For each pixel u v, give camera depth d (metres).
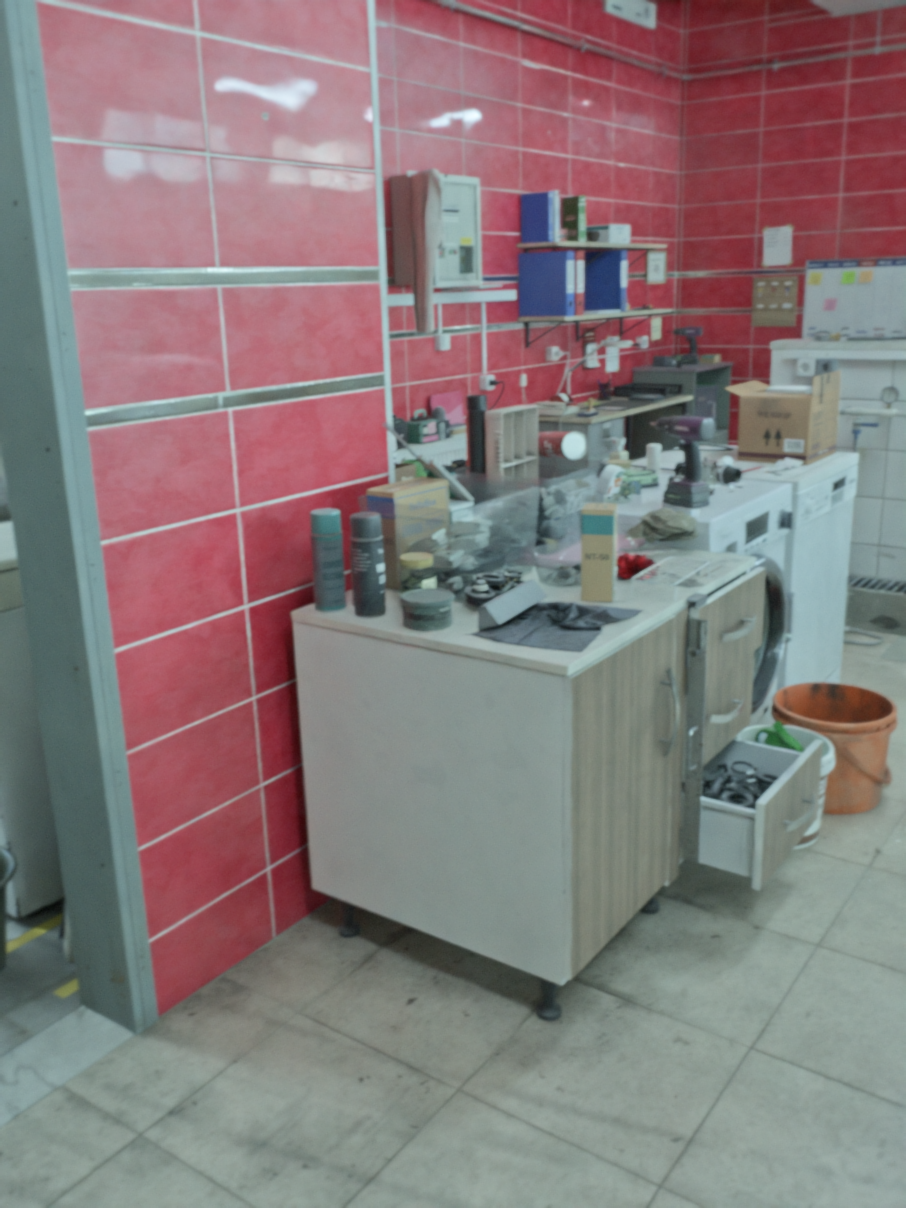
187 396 2.064
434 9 4.793
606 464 2.693
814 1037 2.110
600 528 2.231
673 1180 1.785
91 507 1.915
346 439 2.450
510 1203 1.750
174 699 2.141
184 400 2.058
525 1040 2.126
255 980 2.338
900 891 2.599
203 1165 1.845
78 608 1.934
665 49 6.589
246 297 2.150
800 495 3.196
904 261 6.309
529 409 2.723
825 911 2.526
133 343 1.947
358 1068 2.064
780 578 3.043
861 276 6.459
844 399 4.571
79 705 2.007
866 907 2.538
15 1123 1.953
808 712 3.201
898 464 4.507
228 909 2.348
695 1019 2.172
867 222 6.382
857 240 6.437
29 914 2.603
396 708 2.177
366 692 2.216
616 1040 2.118
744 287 6.892
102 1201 1.778
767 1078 2.005
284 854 2.473
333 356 2.377
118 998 2.180
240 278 2.130
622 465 2.897
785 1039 2.106
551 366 6.017
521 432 2.689
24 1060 2.114
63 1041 2.165
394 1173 1.817
